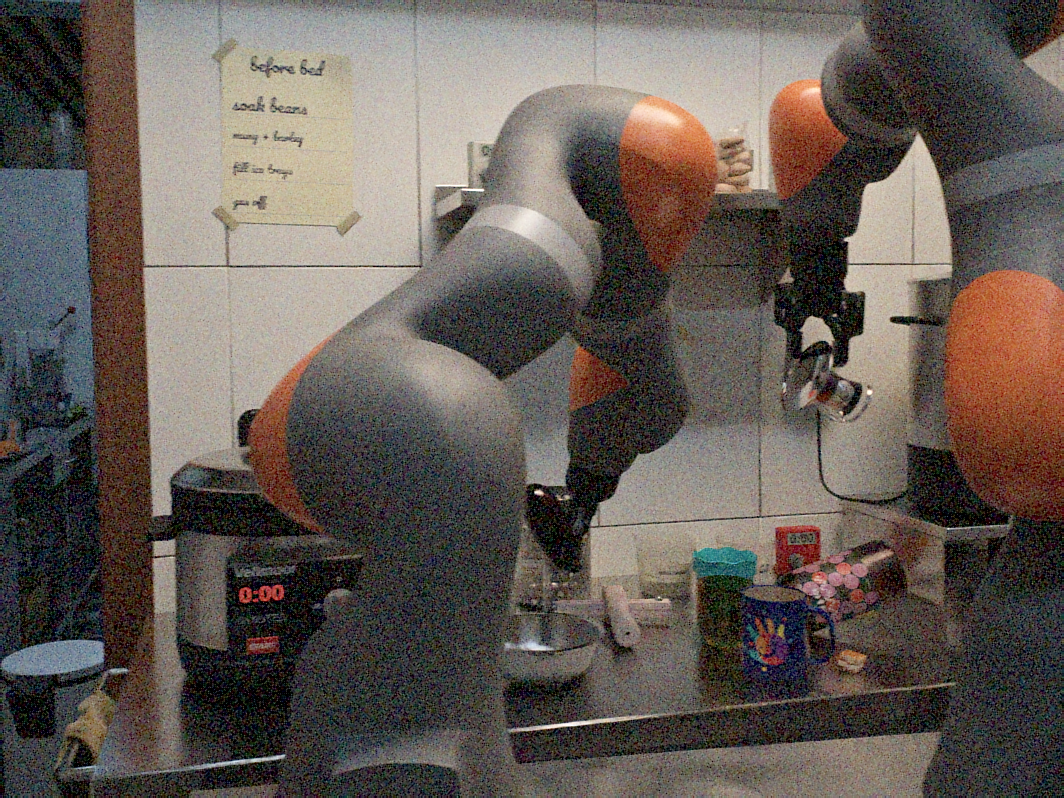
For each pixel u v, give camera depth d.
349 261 1.692
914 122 0.996
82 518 4.923
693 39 1.812
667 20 1.799
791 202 1.376
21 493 4.855
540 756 1.175
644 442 1.337
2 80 5.889
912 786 1.026
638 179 1.027
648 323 1.214
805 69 1.865
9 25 4.864
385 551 0.773
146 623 1.587
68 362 4.873
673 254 1.106
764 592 1.376
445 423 0.765
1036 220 0.904
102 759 1.107
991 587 0.970
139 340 1.623
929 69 0.945
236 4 1.631
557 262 0.923
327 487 0.789
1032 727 0.899
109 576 1.631
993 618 0.941
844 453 1.925
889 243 1.923
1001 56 0.928
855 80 1.140
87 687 2.582
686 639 1.472
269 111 1.649
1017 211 0.914
